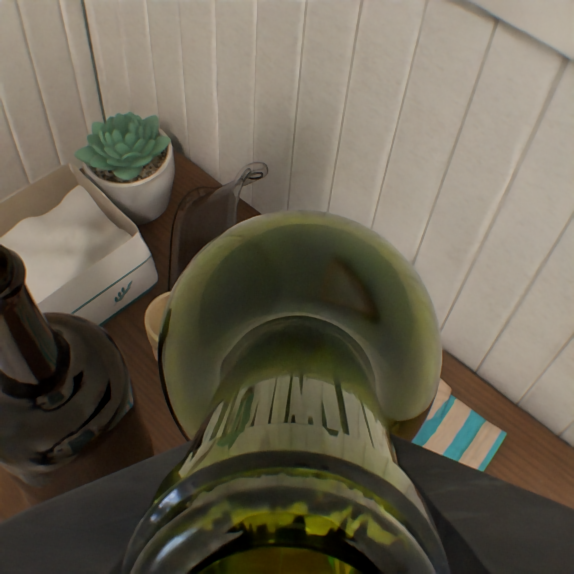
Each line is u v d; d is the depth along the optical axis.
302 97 0.526
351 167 0.538
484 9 0.351
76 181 0.604
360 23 0.437
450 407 0.546
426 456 0.117
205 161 0.694
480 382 0.566
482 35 0.377
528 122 0.394
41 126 0.726
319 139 0.544
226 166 0.671
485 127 0.419
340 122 0.516
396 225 0.545
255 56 0.536
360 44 0.448
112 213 0.584
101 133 0.573
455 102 0.423
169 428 0.529
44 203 0.593
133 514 0.090
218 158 0.677
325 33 0.464
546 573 0.070
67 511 0.090
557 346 0.497
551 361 0.517
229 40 0.541
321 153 0.554
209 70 0.587
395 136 0.485
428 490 0.100
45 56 0.670
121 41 0.662
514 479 0.520
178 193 0.661
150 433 0.526
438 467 0.111
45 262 0.565
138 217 0.620
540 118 0.388
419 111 0.450
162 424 0.531
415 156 0.480
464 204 0.476
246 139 0.616
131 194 0.586
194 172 0.677
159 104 0.687
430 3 0.388
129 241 0.535
